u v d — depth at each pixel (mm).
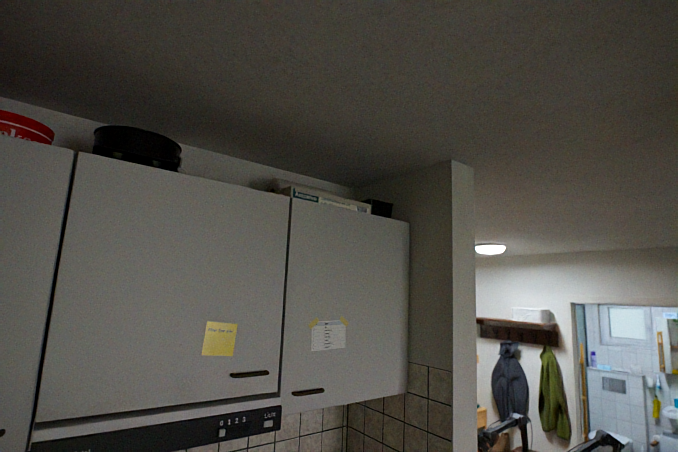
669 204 1615
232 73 772
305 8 583
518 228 2325
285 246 991
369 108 898
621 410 4324
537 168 1249
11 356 628
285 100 876
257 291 928
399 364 1201
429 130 1002
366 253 1166
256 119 982
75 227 708
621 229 2213
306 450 1311
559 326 3338
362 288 1140
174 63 743
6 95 896
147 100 899
